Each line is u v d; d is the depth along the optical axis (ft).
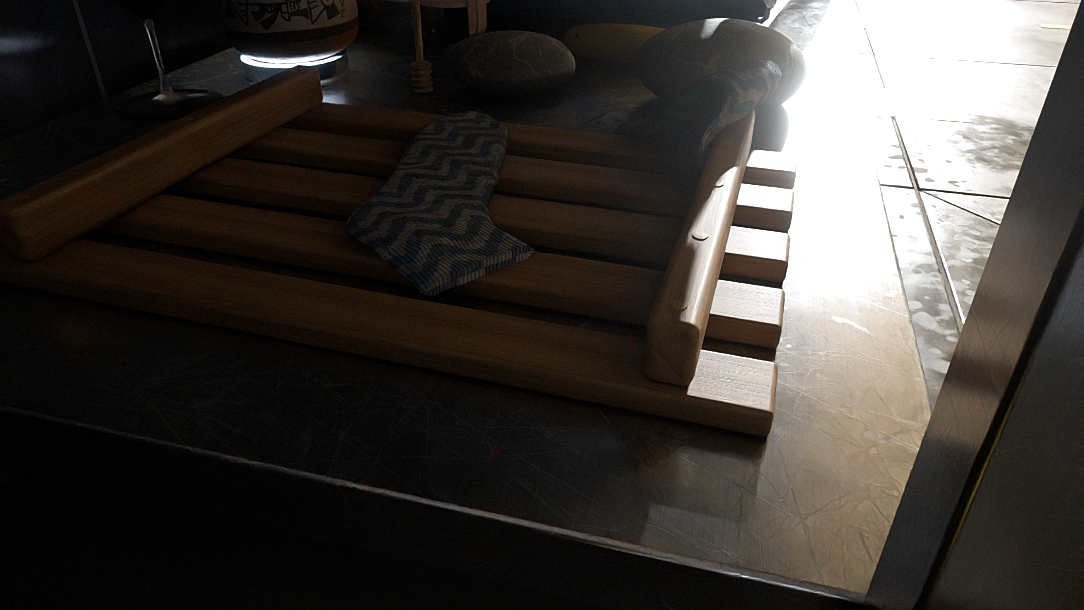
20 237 1.305
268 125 1.878
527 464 0.990
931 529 0.617
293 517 1.021
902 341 1.226
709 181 1.390
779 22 3.158
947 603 0.611
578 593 0.943
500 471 0.979
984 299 0.575
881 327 1.260
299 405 1.088
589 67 2.576
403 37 2.922
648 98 2.292
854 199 1.685
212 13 2.801
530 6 3.073
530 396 1.107
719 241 1.202
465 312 1.211
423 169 1.616
